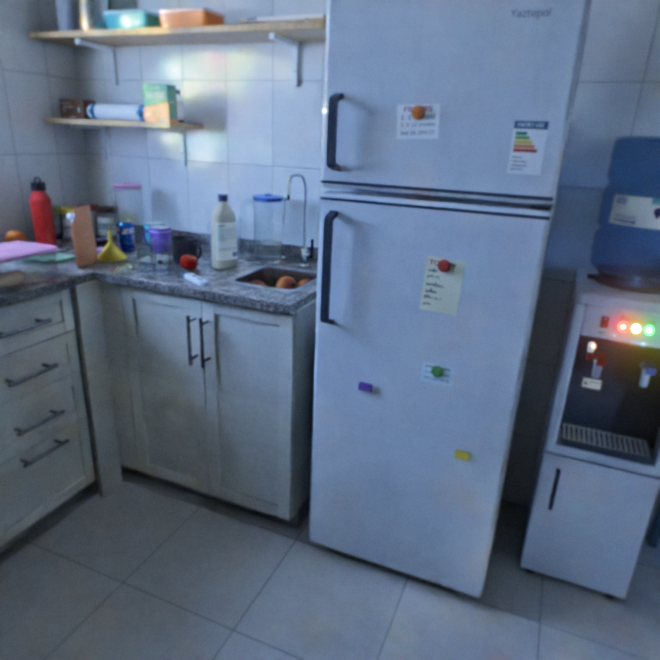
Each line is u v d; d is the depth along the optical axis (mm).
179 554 1773
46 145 2209
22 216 2165
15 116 2065
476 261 1288
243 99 2022
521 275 1257
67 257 1937
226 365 1735
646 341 1392
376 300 1422
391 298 1403
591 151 1632
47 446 1763
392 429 1525
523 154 1177
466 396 1405
